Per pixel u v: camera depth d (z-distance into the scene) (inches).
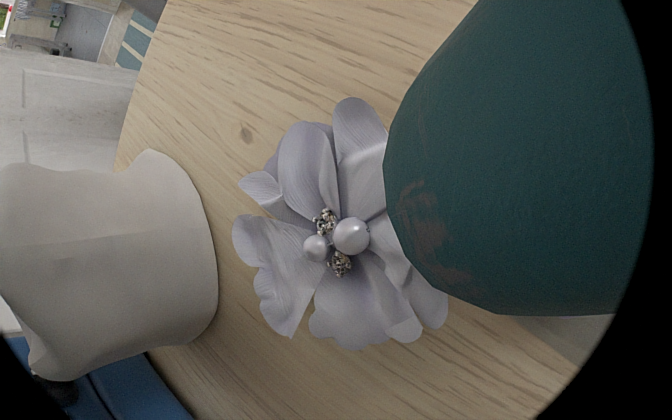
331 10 3.13
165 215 3.53
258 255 2.77
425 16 2.58
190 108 4.35
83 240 2.43
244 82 3.77
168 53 4.81
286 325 2.54
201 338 4.21
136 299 2.78
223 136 3.93
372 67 2.87
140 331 2.78
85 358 2.07
